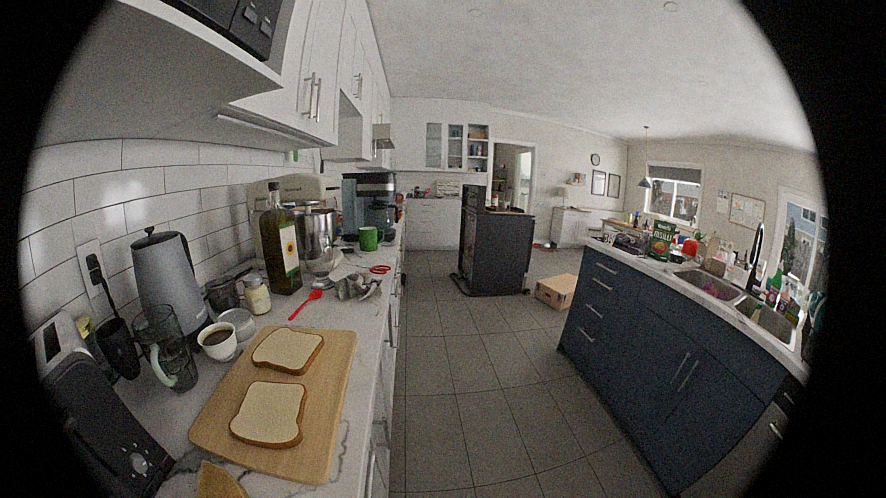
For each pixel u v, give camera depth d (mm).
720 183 1856
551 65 1949
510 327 1965
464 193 2962
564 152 4256
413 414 1136
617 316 1026
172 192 424
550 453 813
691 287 580
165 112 224
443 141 3834
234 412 210
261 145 797
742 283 514
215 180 611
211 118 353
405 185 4347
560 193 4321
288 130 632
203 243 577
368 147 1926
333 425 233
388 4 1198
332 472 180
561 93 2669
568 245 4532
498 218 2322
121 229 252
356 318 505
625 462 603
